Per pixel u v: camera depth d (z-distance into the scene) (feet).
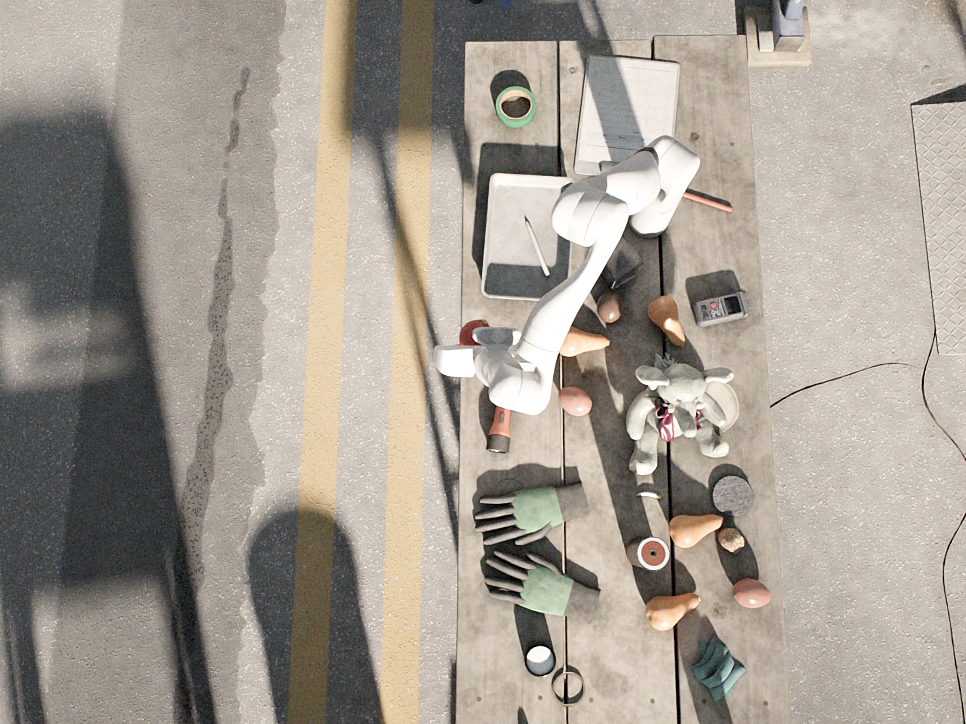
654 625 5.488
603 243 4.119
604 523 5.789
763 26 9.286
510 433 5.937
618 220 4.101
